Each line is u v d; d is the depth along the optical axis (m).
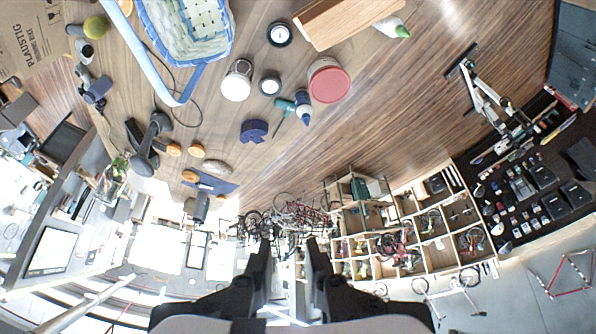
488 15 0.684
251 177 0.856
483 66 1.038
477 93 1.142
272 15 0.322
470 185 1.989
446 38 0.955
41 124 1.946
